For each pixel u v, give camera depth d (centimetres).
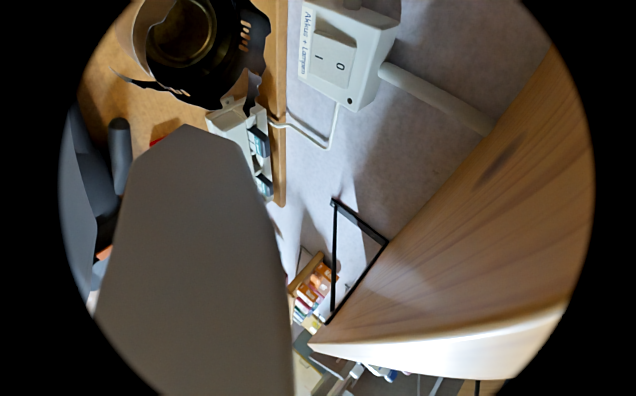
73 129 16.2
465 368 5.1
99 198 21.4
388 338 7.7
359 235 45.6
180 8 20.1
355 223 42.5
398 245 24.2
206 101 19.6
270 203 68.7
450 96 18.8
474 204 9.3
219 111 31.8
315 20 19.7
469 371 5.0
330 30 19.5
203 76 21.9
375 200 35.9
